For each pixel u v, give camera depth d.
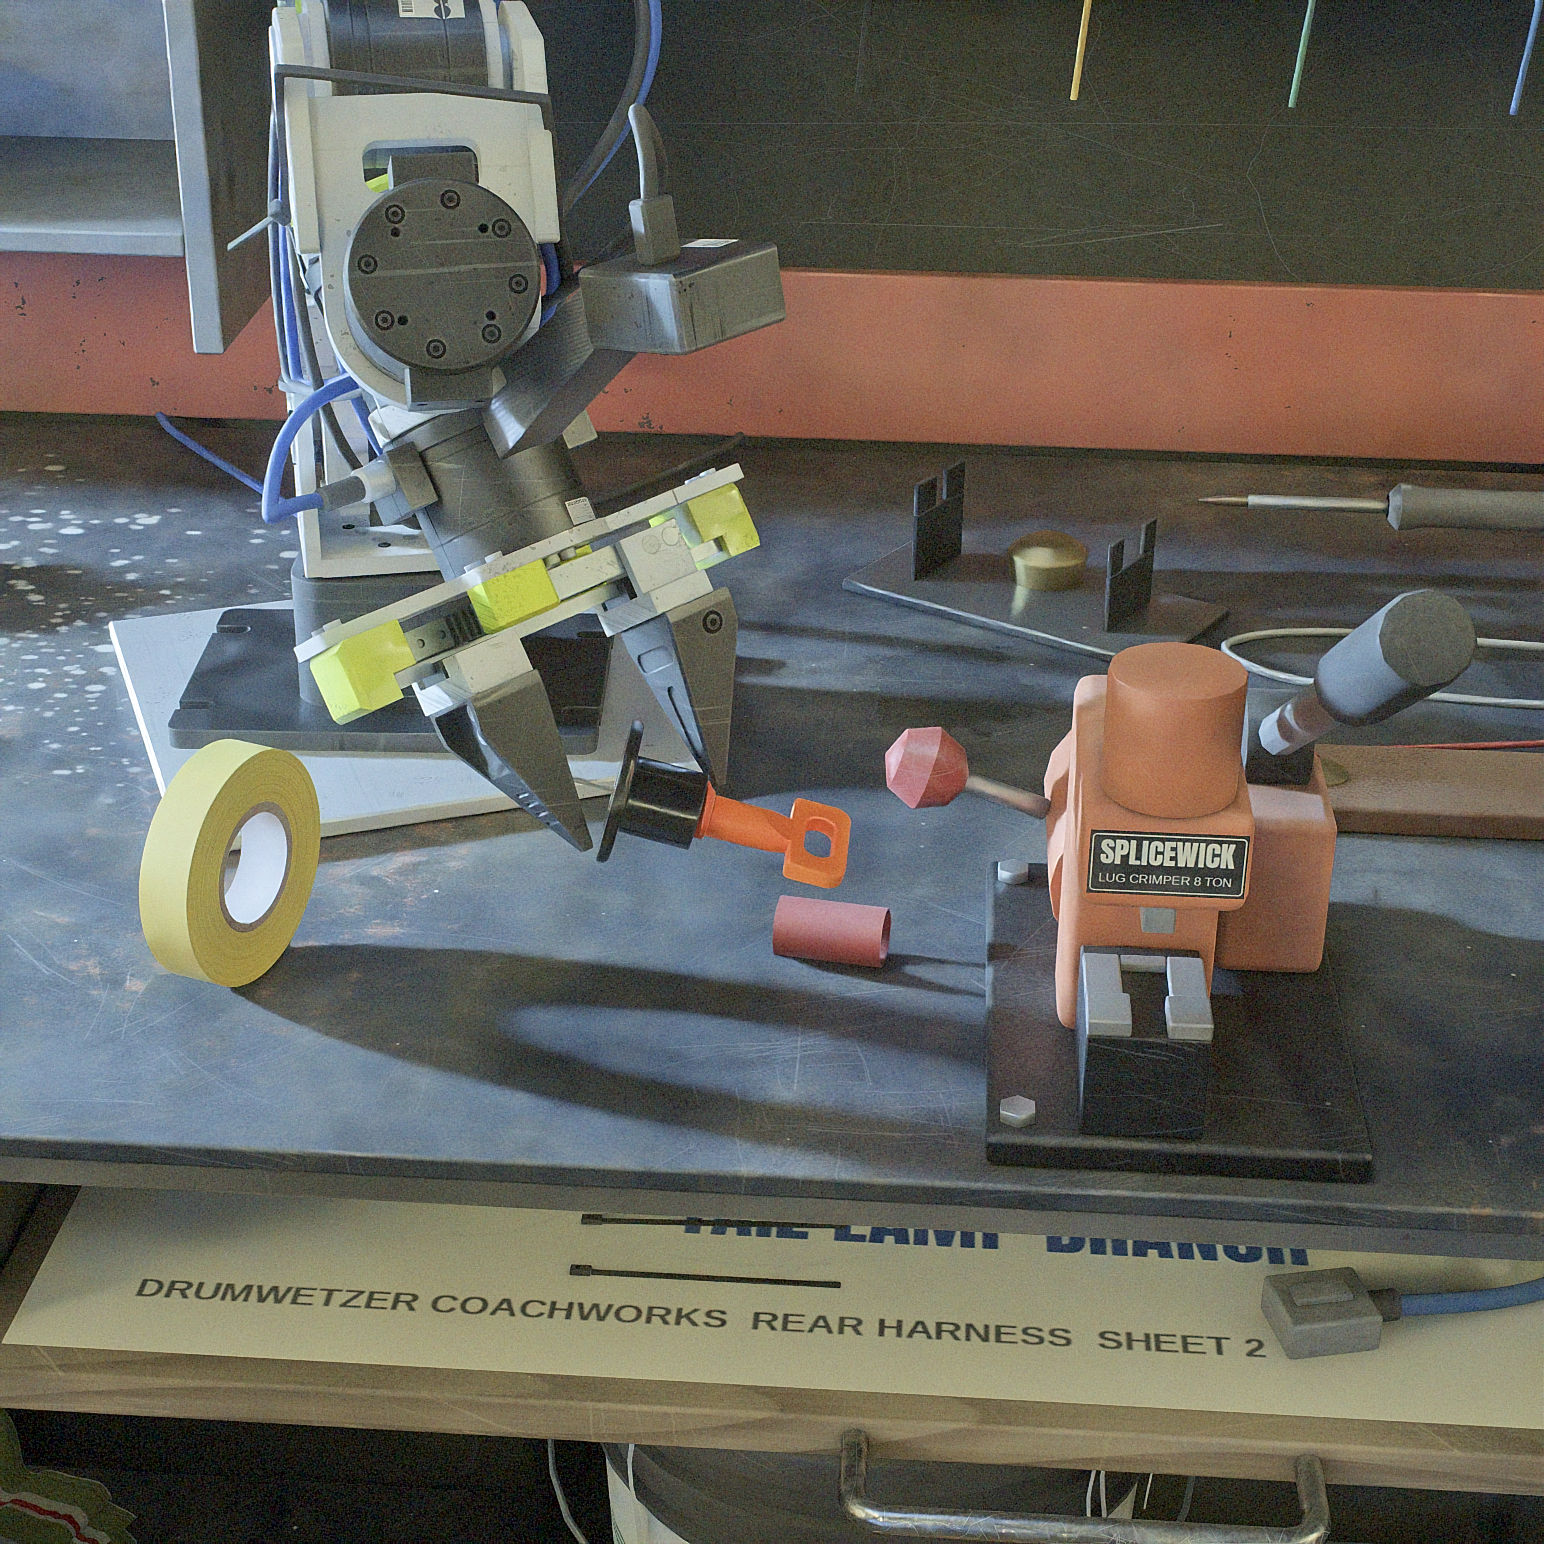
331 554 1.116
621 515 0.873
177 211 1.310
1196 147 1.406
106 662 1.219
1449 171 1.402
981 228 1.433
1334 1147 0.865
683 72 1.407
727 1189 0.872
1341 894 1.039
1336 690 0.744
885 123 1.412
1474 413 1.447
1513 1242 0.908
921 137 1.414
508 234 0.777
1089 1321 0.999
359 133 0.814
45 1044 0.933
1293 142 1.401
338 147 0.813
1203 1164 0.867
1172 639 1.239
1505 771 1.109
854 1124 0.895
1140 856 0.813
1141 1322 0.999
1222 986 0.953
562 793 0.845
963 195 1.426
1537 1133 0.894
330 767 1.106
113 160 1.398
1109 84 1.394
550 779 0.842
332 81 0.801
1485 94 1.383
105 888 1.032
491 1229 1.046
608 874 1.047
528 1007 0.958
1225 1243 0.917
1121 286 1.430
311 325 1.058
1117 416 1.462
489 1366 0.973
